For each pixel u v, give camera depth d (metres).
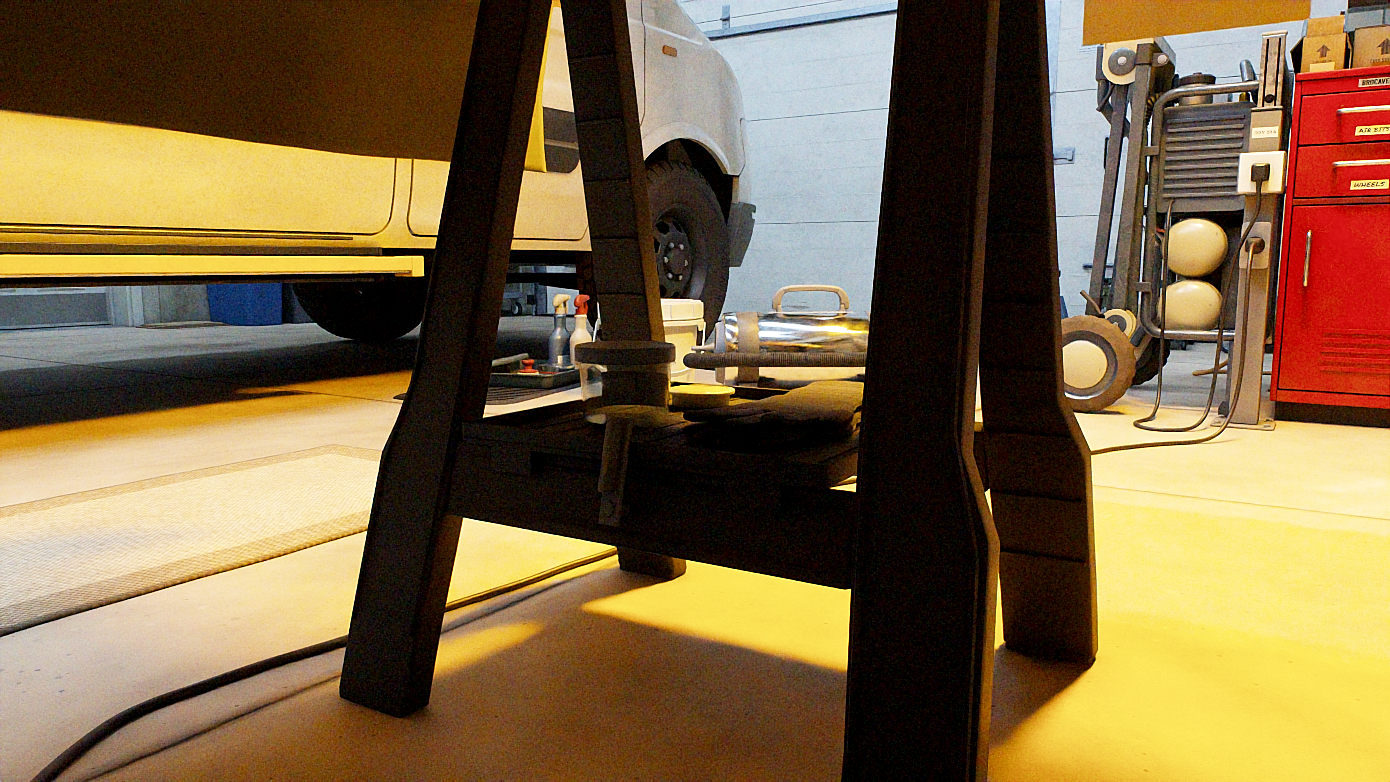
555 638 0.995
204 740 0.783
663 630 1.017
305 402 2.668
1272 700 0.854
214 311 5.996
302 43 1.103
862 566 0.627
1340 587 1.150
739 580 1.176
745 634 1.006
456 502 0.817
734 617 1.054
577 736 0.790
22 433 2.187
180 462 1.870
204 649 0.967
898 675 0.607
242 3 1.044
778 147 5.714
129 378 3.219
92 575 1.178
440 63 1.275
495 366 3.077
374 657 0.844
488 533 1.380
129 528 1.386
